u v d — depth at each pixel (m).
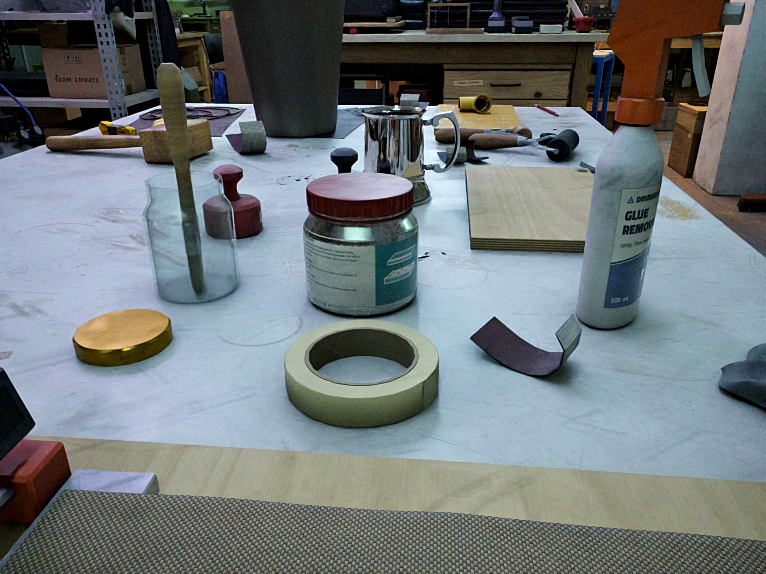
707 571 0.265
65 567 0.270
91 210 0.842
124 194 0.912
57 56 3.383
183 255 0.689
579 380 0.456
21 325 0.540
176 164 0.549
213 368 0.474
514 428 0.405
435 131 1.309
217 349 0.500
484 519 0.293
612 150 0.479
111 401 0.436
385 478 0.337
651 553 0.275
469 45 2.734
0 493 0.293
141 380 0.460
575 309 0.562
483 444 0.391
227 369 0.473
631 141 0.472
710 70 7.949
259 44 1.197
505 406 0.427
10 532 0.305
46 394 0.444
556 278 0.626
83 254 0.693
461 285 0.612
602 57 3.826
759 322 0.538
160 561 0.272
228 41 3.116
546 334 0.520
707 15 0.425
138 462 0.350
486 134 1.168
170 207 0.853
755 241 3.133
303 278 0.629
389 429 0.405
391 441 0.394
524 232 0.707
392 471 0.342
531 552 0.275
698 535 0.284
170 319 0.521
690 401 0.432
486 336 0.493
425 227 0.772
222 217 0.722
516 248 0.695
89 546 0.280
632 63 0.462
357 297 0.537
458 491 0.328
